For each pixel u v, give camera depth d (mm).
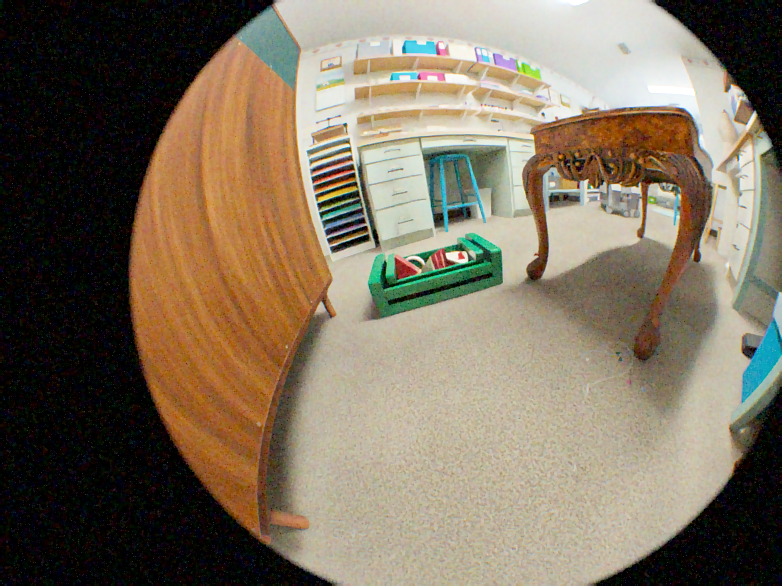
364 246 1365
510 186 1501
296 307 353
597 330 413
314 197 1034
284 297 312
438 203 1861
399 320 571
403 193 1142
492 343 448
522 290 632
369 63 803
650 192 2874
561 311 507
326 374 383
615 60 819
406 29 727
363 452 218
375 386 360
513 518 111
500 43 1117
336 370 397
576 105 2054
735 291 223
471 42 1101
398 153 1018
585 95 2051
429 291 637
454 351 441
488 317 537
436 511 131
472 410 301
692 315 319
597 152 297
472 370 386
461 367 396
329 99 922
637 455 129
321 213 1170
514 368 374
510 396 316
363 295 741
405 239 1307
